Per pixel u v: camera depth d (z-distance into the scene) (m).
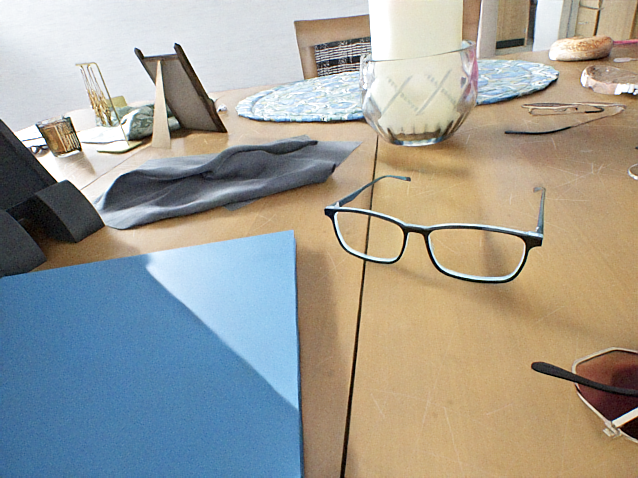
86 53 2.040
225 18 1.826
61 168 0.620
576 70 0.671
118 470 0.172
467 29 1.016
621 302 0.224
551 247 0.275
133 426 0.190
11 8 1.994
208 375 0.210
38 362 0.238
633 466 0.153
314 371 0.214
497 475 0.157
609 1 2.592
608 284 0.237
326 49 1.100
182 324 0.248
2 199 0.372
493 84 0.652
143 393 0.206
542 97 0.570
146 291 0.284
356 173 0.434
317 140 0.515
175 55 0.583
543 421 0.173
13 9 1.994
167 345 0.234
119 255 0.354
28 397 0.215
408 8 0.399
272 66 1.896
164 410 0.195
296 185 0.415
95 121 0.854
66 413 0.202
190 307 0.261
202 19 1.848
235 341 0.229
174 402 0.198
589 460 0.157
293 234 0.324
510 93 0.590
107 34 1.969
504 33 4.974
